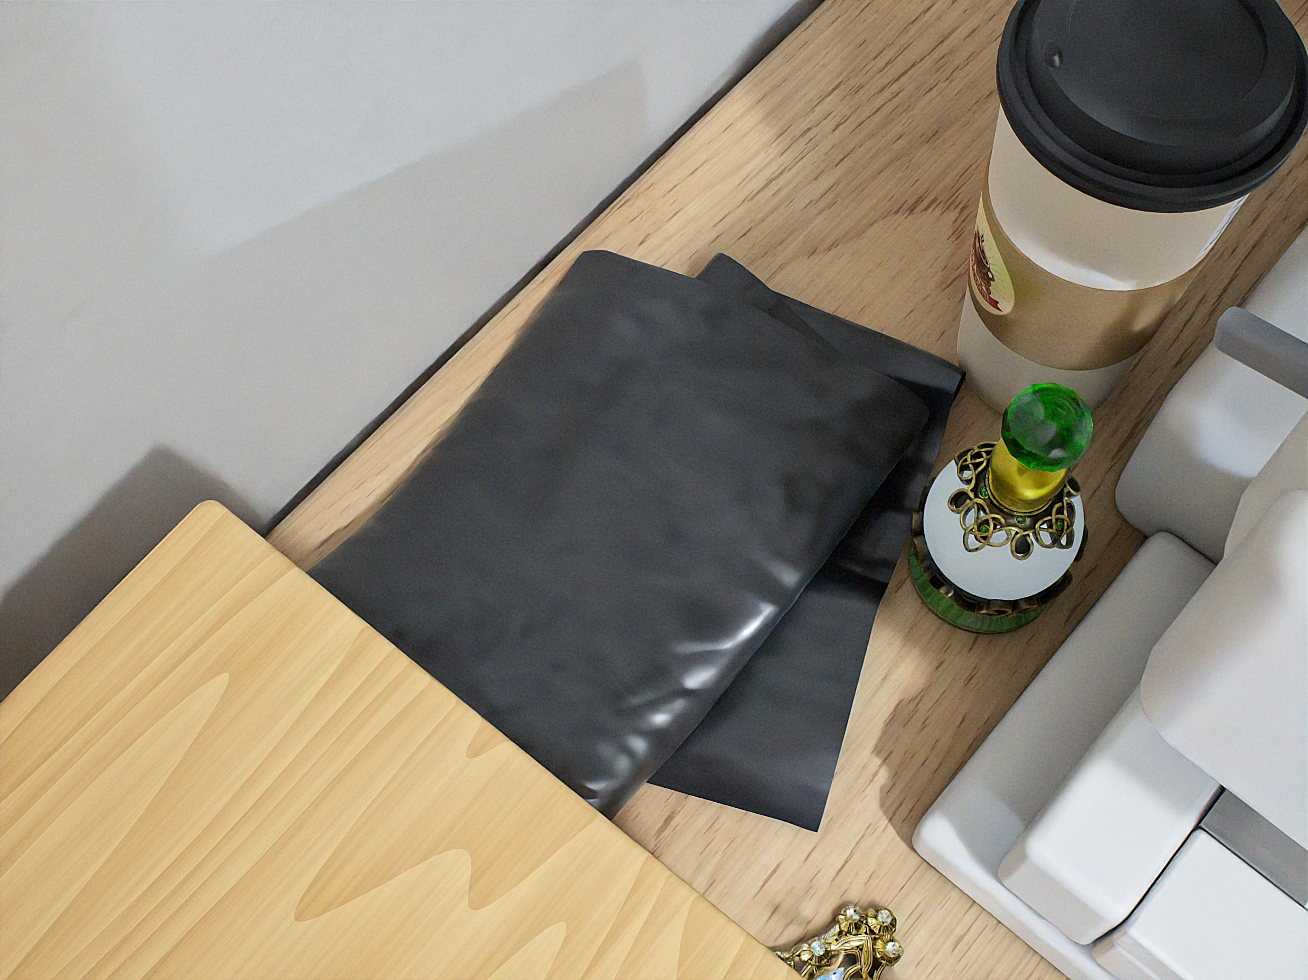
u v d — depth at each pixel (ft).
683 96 2.035
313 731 1.193
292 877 1.150
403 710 1.199
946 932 1.630
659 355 1.810
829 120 2.029
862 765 1.700
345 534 1.810
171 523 1.700
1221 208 1.429
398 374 1.898
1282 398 1.556
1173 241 1.461
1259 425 1.544
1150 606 1.663
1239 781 1.078
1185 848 1.386
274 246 1.530
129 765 1.183
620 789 1.615
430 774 1.179
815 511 1.719
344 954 1.128
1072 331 1.628
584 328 1.845
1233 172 1.378
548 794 1.172
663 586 1.694
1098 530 1.804
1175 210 1.385
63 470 1.486
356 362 1.799
